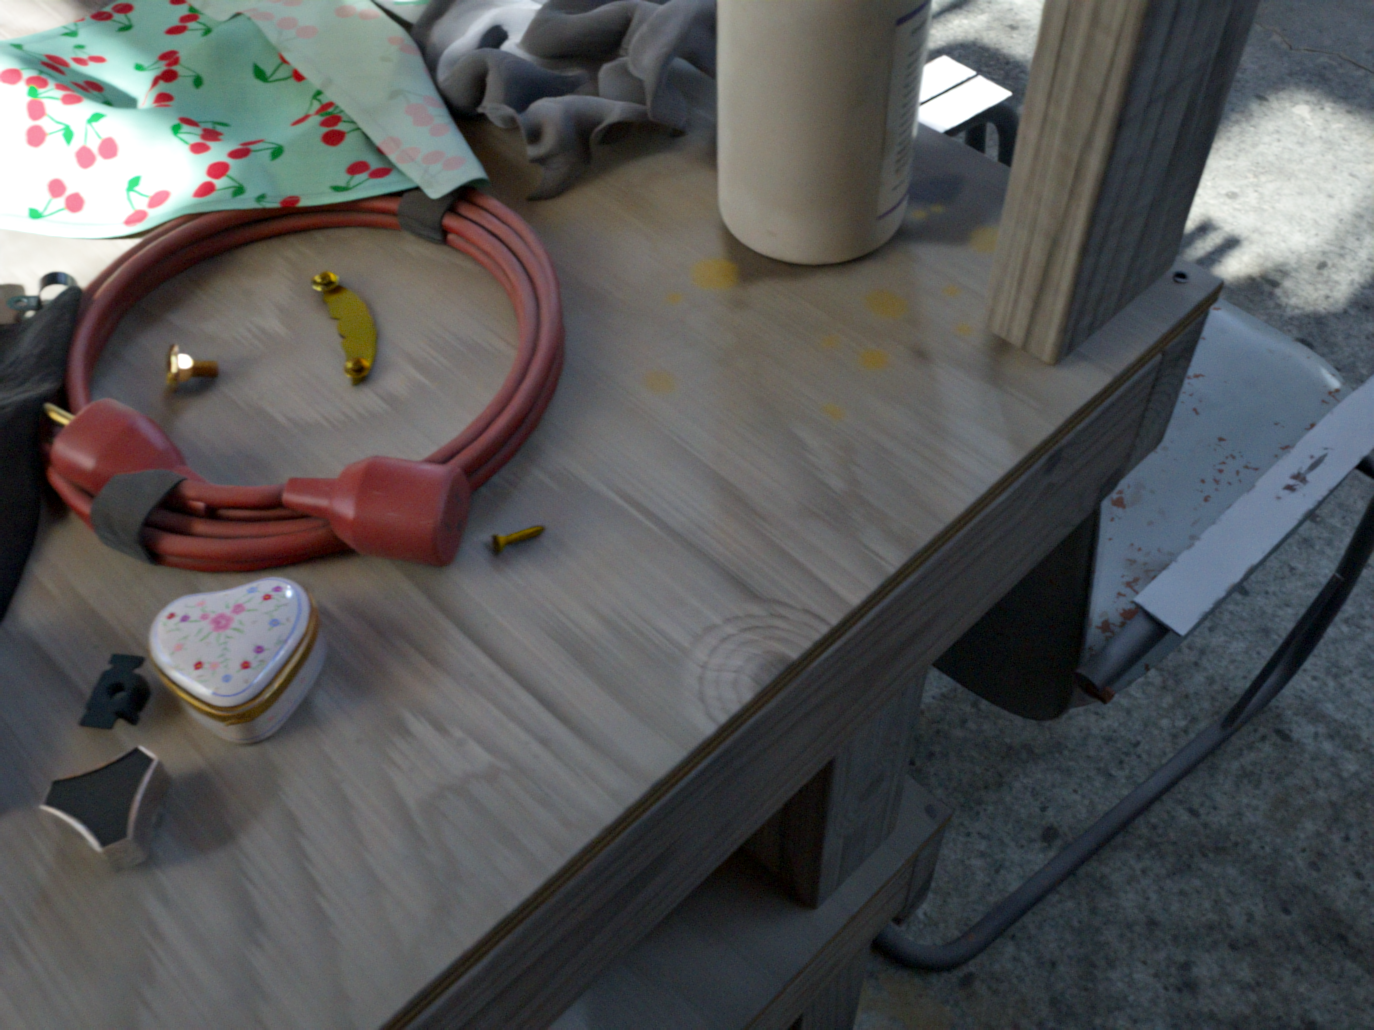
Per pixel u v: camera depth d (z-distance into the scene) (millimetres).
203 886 418
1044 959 1408
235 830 430
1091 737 1571
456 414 542
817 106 527
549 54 676
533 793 435
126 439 494
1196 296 574
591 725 450
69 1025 392
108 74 694
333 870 420
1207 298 576
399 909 412
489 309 581
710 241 605
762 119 541
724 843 514
